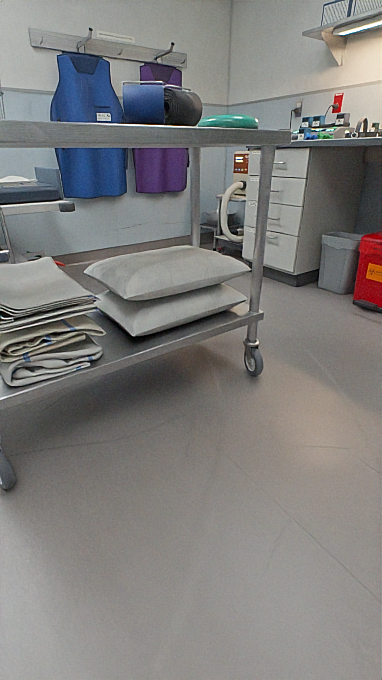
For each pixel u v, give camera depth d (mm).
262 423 1226
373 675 633
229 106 3246
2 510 935
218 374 1500
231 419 1246
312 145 1971
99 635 690
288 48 2632
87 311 982
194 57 2922
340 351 1663
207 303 1277
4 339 912
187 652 665
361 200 2498
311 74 2544
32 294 1034
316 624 703
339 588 760
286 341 1756
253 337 1433
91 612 725
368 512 920
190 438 1165
